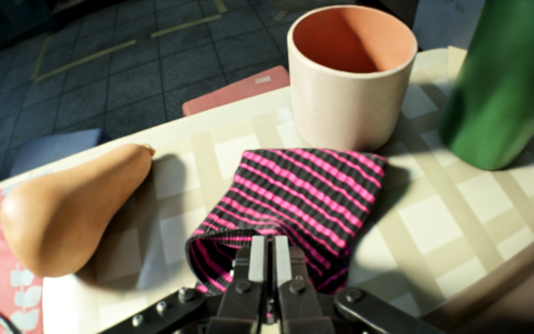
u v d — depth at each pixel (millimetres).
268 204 196
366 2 1750
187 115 696
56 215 151
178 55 1581
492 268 163
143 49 1666
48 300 176
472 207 189
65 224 153
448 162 212
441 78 265
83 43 1833
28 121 1426
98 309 172
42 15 2009
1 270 189
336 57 240
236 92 720
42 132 1357
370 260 178
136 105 1380
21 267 191
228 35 1643
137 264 190
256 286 102
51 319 168
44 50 1879
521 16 121
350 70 249
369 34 214
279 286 108
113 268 189
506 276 141
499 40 140
